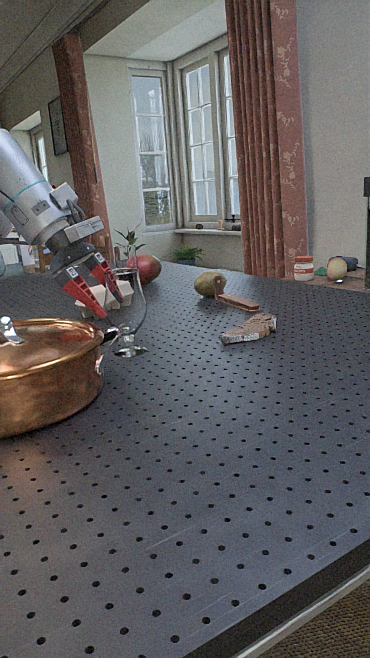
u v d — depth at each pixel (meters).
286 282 1.459
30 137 6.166
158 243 4.577
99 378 0.698
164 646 0.304
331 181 2.072
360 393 0.652
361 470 0.477
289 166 2.093
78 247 0.877
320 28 1.947
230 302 1.226
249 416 0.612
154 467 0.512
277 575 0.355
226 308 1.190
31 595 0.353
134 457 0.535
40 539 0.413
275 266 2.267
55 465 0.531
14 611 0.339
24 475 0.515
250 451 0.529
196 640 0.307
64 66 3.712
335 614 1.267
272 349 0.860
